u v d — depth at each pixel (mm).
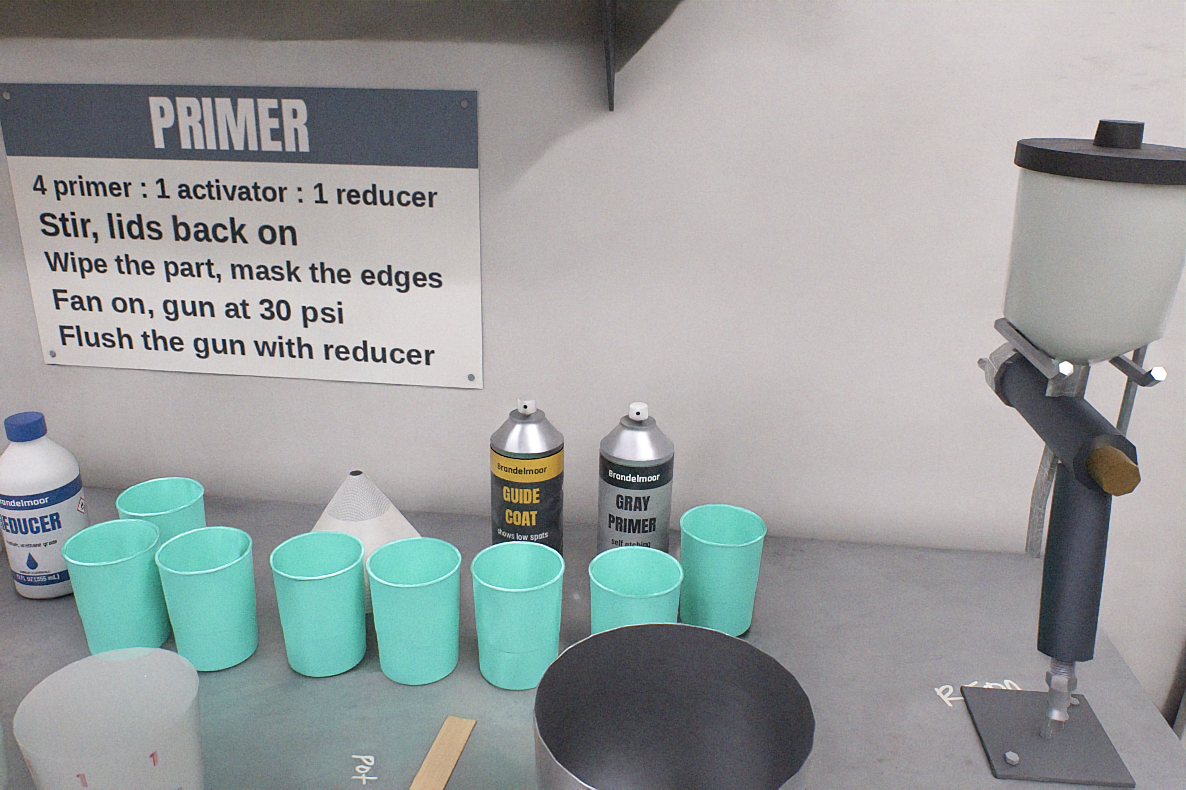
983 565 936
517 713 714
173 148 910
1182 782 653
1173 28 781
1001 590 893
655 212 884
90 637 753
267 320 963
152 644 769
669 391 946
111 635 746
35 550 819
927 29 803
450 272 924
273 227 928
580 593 875
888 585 898
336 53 864
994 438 927
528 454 802
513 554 769
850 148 845
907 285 883
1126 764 670
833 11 807
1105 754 673
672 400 949
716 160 862
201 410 1011
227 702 717
